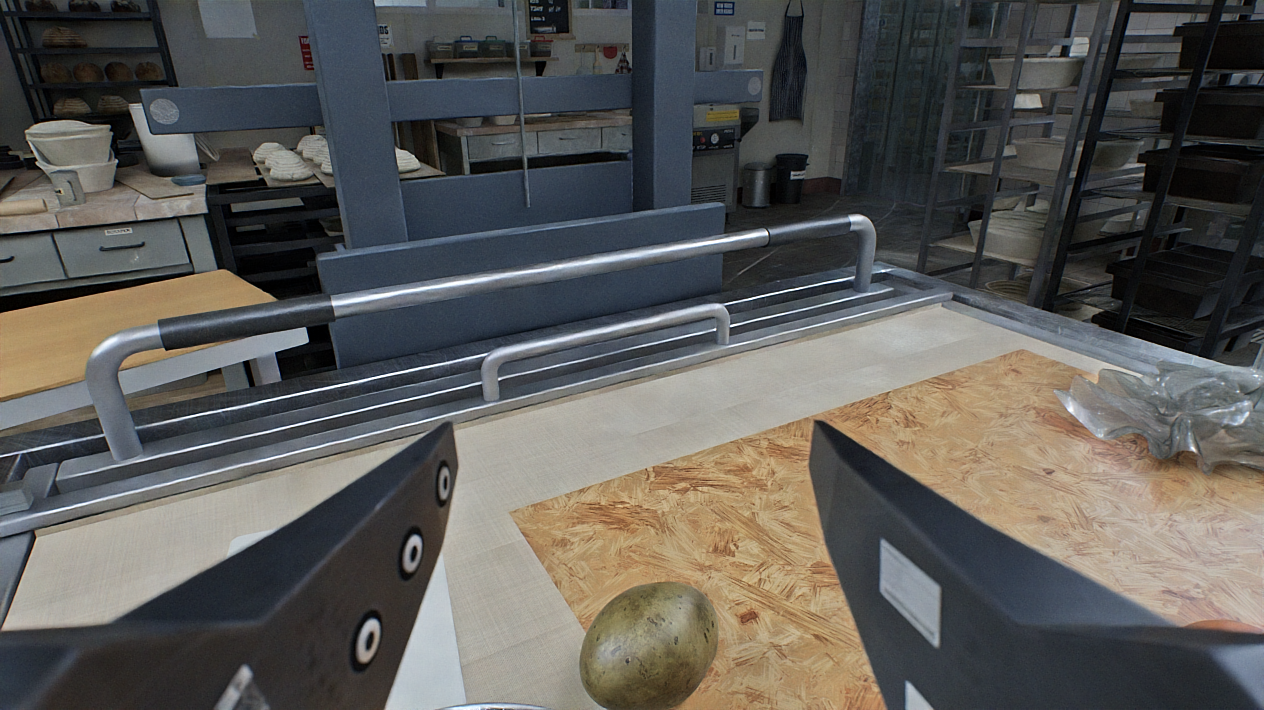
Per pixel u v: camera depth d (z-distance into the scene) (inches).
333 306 28.93
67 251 82.14
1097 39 75.59
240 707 2.70
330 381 32.64
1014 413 29.88
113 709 2.13
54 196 89.96
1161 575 20.58
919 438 28.09
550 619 19.42
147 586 20.92
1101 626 2.67
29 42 143.43
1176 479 25.13
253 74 165.47
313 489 25.52
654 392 32.39
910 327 39.47
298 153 125.80
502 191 38.62
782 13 229.22
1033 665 2.65
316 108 32.99
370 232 33.56
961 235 103.50
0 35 142.38
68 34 137.96
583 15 198.06
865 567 4.02
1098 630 2.49
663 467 26.43
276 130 171.87
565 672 17.74
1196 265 83.88
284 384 32.42
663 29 37.06
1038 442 27.65
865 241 43.22
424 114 35.41
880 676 3.94
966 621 3.06
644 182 41.13
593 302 39.69
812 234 40.34
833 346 37.10
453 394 32.71
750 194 237.37
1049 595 2.91
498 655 18.28
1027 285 104.54
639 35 38.33
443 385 32.93
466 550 22.20
